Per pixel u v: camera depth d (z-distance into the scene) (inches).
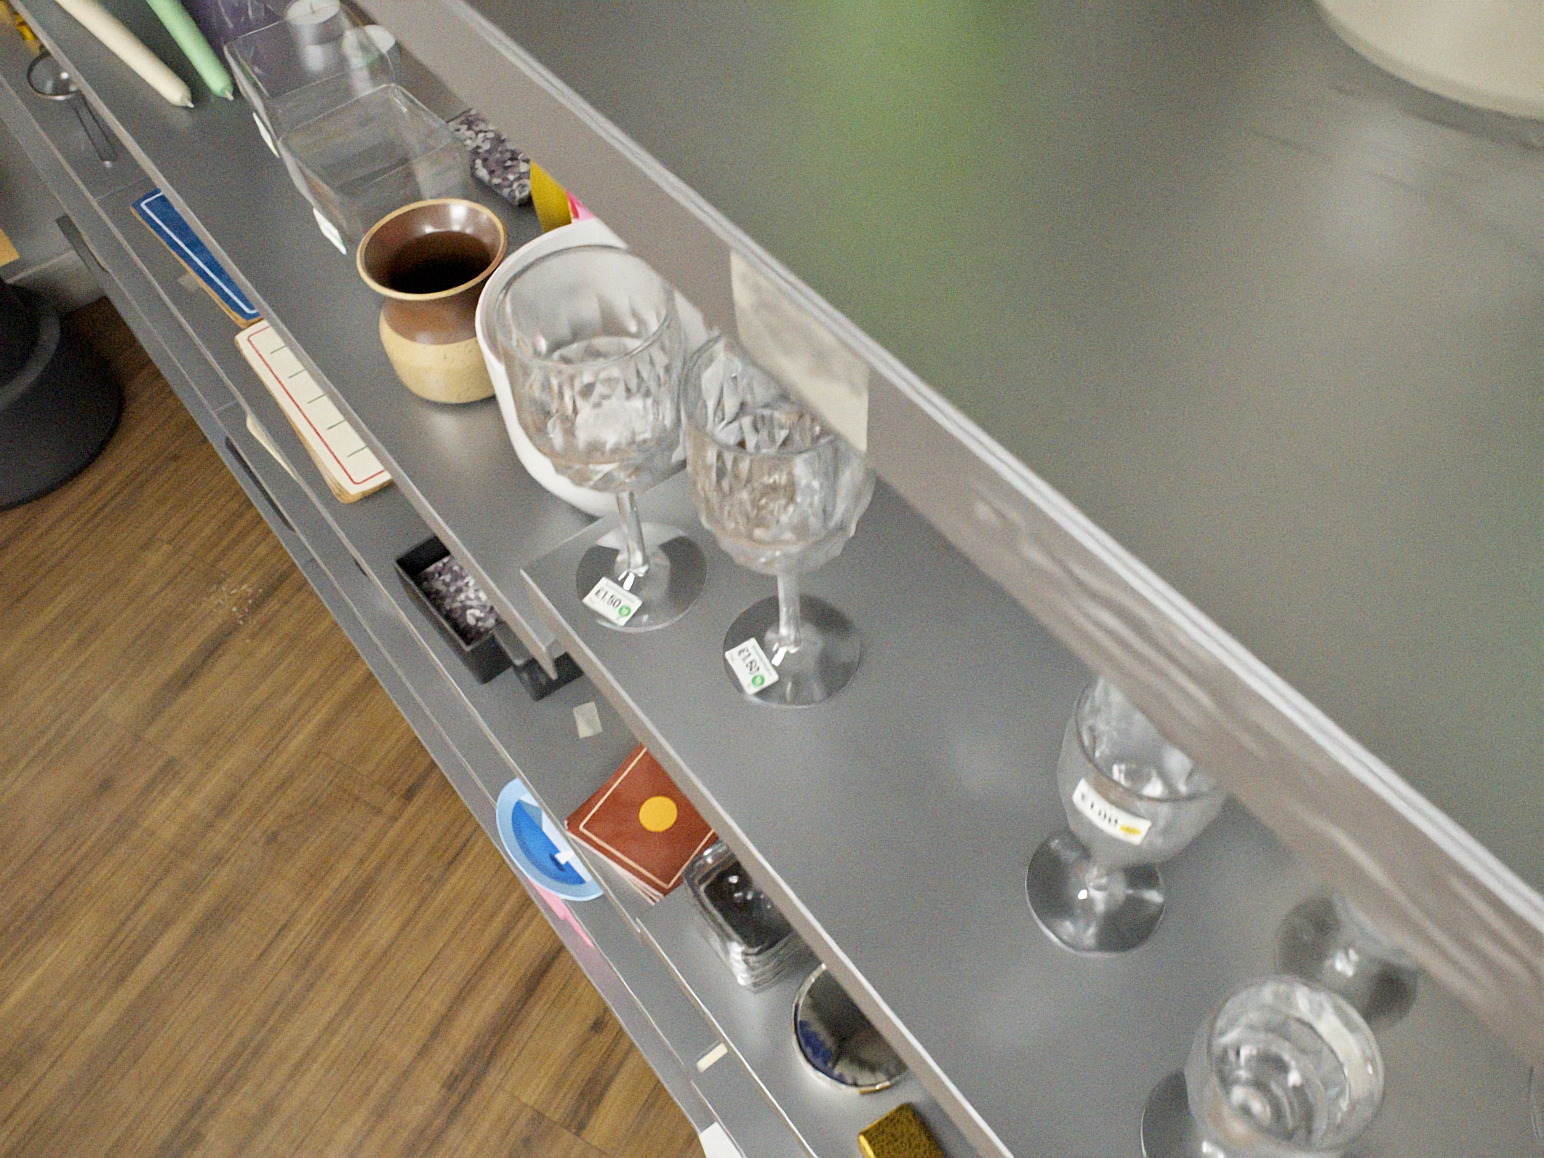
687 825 35.89
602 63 10.00
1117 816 14.12
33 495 93.89
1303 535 7.15
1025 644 20.17
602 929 47.92
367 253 25.55
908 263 8.55
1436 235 8.50
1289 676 6.64
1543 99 8.92
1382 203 8.70
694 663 20.21
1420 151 8.99
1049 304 8.27
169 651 86.31
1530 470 7.34
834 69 9.83
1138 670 7.62
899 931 17.61
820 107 9.56
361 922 74.89
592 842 35.71
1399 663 6.66
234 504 93.46
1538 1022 6.36
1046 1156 15.91
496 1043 70.61
